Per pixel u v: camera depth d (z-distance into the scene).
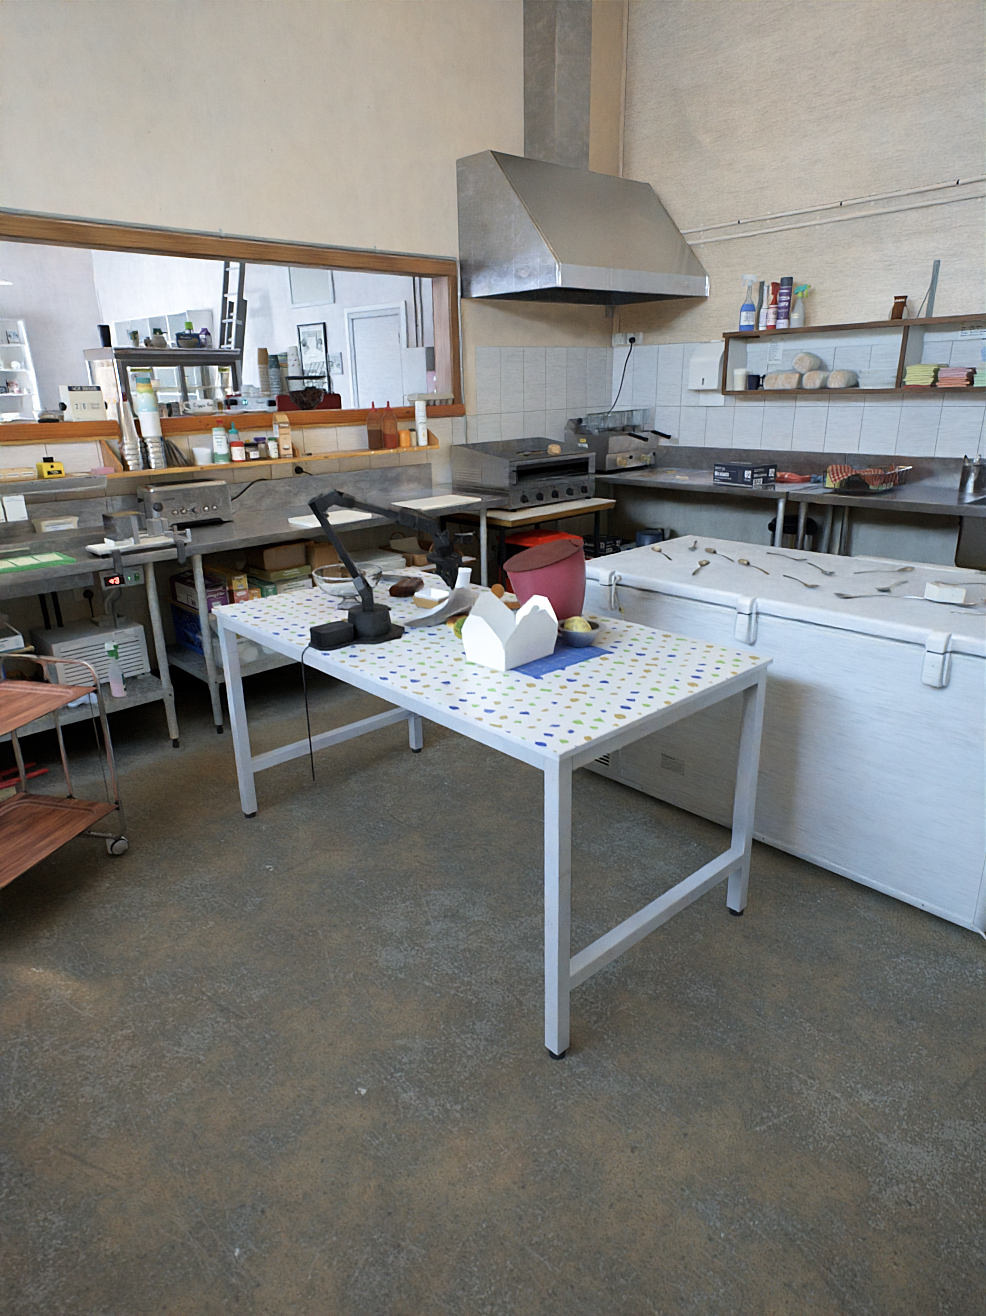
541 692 2.032
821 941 2.369
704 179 5.317
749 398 5.416
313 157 4.256
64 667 3.528
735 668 2.165
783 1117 1.825
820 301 4.962
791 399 5.215
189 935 2.457
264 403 5.424
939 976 2.232
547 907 1.863
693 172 5.361
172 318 10.698
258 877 2.730
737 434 5.536
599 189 5.147
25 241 3.579
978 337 4.401
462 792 3.249
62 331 12.688
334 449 4.692
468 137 4.861
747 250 5.215
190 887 2.688
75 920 2.544
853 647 2.404
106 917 2.553
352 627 2.433
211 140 3.909
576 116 5.041
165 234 3.841
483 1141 1.781
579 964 1.968
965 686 2.208
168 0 3.677
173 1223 1.636
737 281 5.306
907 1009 2.121
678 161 5.419
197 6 3.758
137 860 2.849
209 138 3.902
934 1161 1.727
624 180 5.398
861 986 2.199
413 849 2.866
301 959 2.341
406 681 2.128
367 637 2.466
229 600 3.902
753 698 2.255
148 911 2.574
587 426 5.887
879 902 2.536
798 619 2.497
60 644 3.500
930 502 4.123
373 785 3.323
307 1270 1.544
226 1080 1.952
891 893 2.488
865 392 4.653
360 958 2.338
